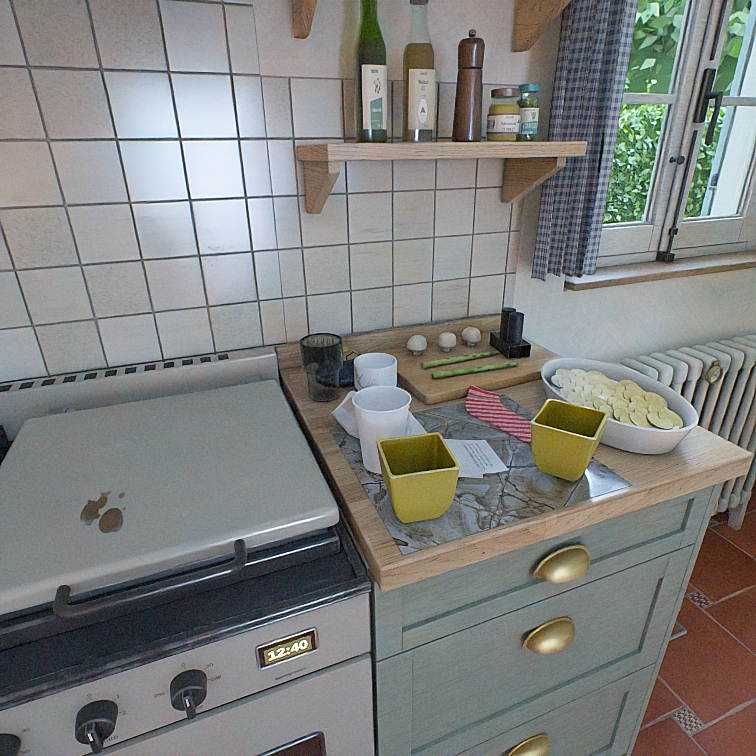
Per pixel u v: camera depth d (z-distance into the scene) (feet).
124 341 3.217
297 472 2.235
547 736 3.076
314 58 3.023
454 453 2.554
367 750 2.405
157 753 1.898
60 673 1.614
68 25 2.535
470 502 2.202
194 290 3.255
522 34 3.296
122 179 2.875
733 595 5.360
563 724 3.168
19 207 2.764
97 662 1.648
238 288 3.350
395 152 2.667
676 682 4.491
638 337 5.013
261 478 2.198
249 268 3.327
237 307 3.396
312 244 3.422
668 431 2.391
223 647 1.830
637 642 3.103
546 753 3.010
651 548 2.677
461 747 2.758
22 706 1.613
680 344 5.290
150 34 2.669
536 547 2.299
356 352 3.423
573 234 3.815
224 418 2.704
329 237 3.444
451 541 1.990
